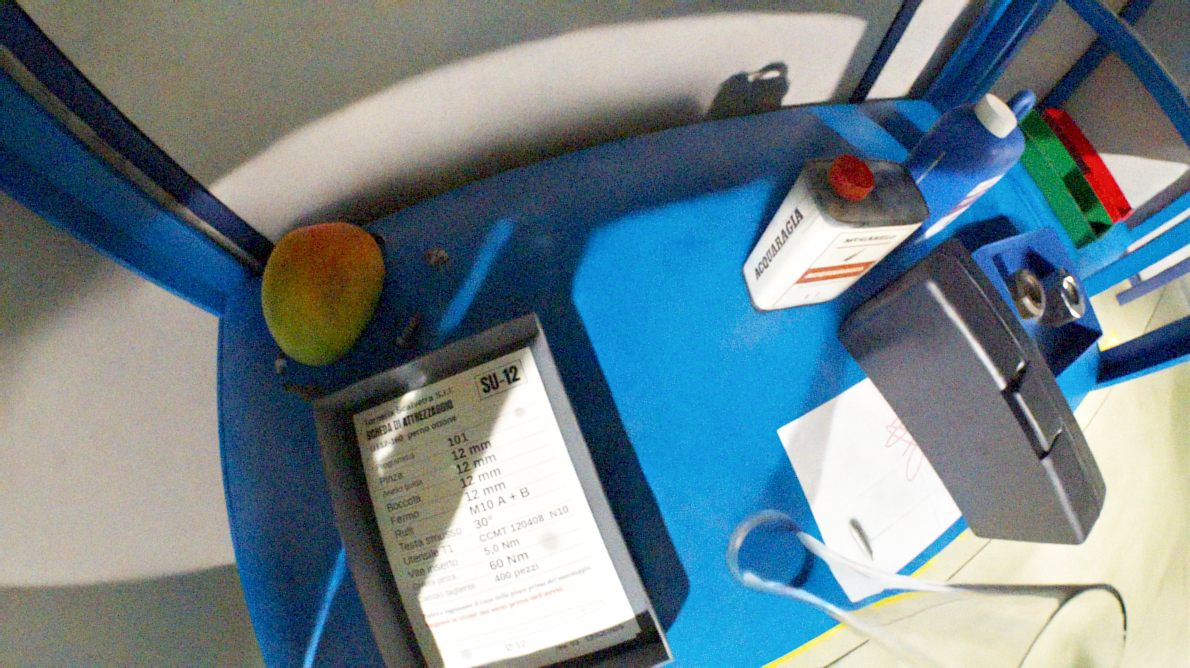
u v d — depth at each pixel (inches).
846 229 9.99
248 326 16.16
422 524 13.20
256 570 12.33
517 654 11.66
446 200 18.12
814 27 16.03
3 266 4.42
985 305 9.31
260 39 8.52
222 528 14.21
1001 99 25.29
